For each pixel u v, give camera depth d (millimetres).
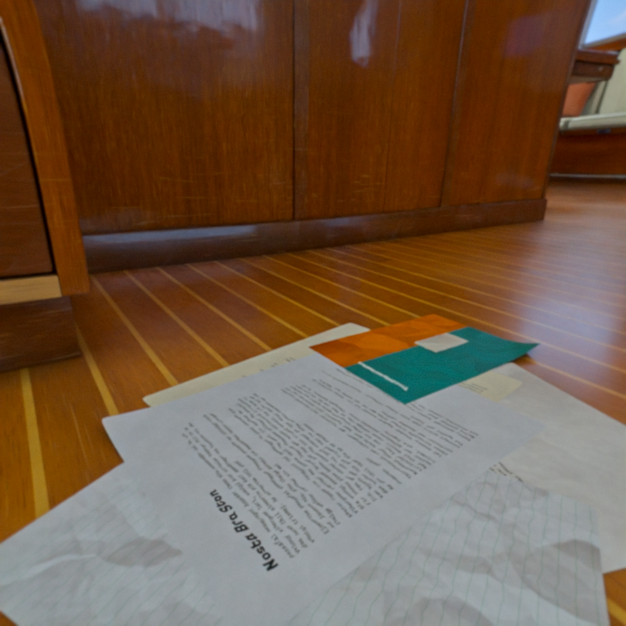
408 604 218
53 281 366
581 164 3373
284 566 235
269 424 353
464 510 275
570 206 1903
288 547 246
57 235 358
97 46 712
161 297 668
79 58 704
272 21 845
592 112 3680
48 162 342
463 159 1228
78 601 220
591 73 2786
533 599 223
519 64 1237
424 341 521
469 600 221
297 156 947
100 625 209
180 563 238
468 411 378
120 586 226
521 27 1200
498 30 1160
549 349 507
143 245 821
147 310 612
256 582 227
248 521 263
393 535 255
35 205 345
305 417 363
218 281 757
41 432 347
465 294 703
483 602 220
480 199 1316
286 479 294
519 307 645
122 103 750
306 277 791
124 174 781
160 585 226
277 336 530
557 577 235
